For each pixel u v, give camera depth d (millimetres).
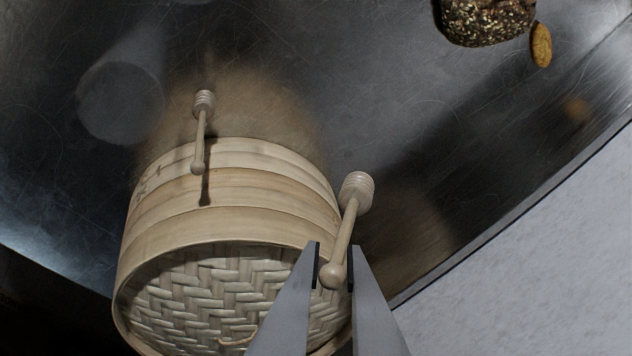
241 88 406
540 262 418
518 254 441
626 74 398
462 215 486
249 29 369
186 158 413
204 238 333
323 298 412
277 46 386
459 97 461
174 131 419
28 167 400
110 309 1915
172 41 359
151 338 416
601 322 339
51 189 426
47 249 480
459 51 424
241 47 379
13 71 328
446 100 460
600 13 416
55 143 392
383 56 413
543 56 435
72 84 358
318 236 384
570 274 386
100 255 506
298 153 468
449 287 485
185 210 359
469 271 476
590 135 407
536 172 439
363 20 385
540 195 439
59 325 1939
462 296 467
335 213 457
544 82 468
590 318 350
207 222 346
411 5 383
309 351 500
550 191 446
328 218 425
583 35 433
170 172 405
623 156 394
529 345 383
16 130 368
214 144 425
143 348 427
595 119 409
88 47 340
